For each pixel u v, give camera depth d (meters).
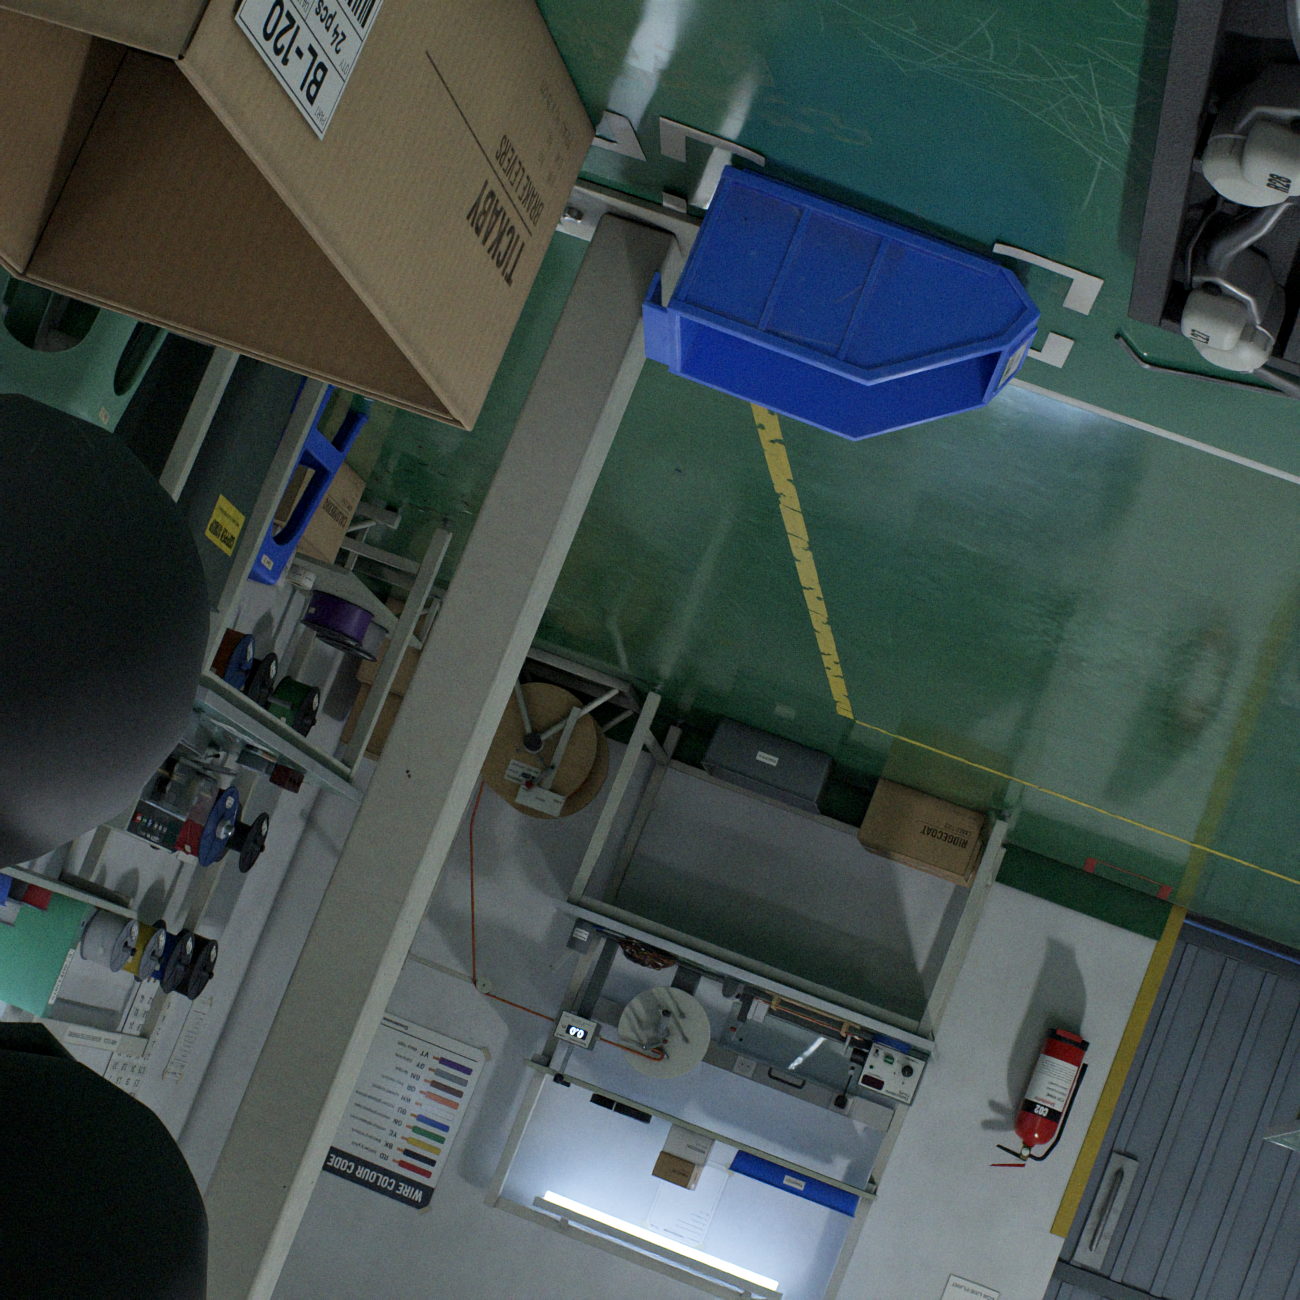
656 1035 9.139
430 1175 9.472
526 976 9.573
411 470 6.921
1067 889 9.408
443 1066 9.541
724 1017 9.468
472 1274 9.392
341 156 0.973
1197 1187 9.437
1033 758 7.552
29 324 5.287
